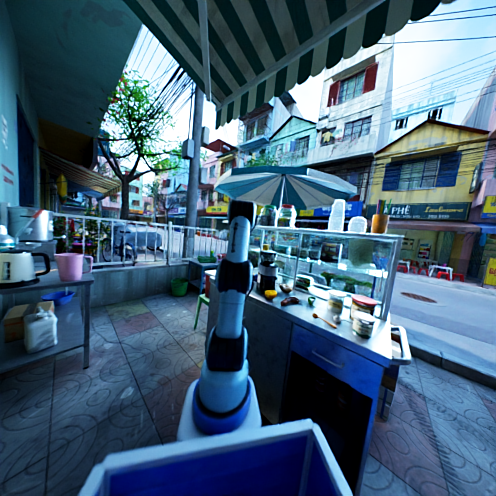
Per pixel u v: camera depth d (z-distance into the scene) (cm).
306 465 47.6
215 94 158.7
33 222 145.4
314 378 121.9
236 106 152.8
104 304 220.5
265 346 92.6
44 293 179.5
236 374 49.4
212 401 47.2
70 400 104.2
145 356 144.3
